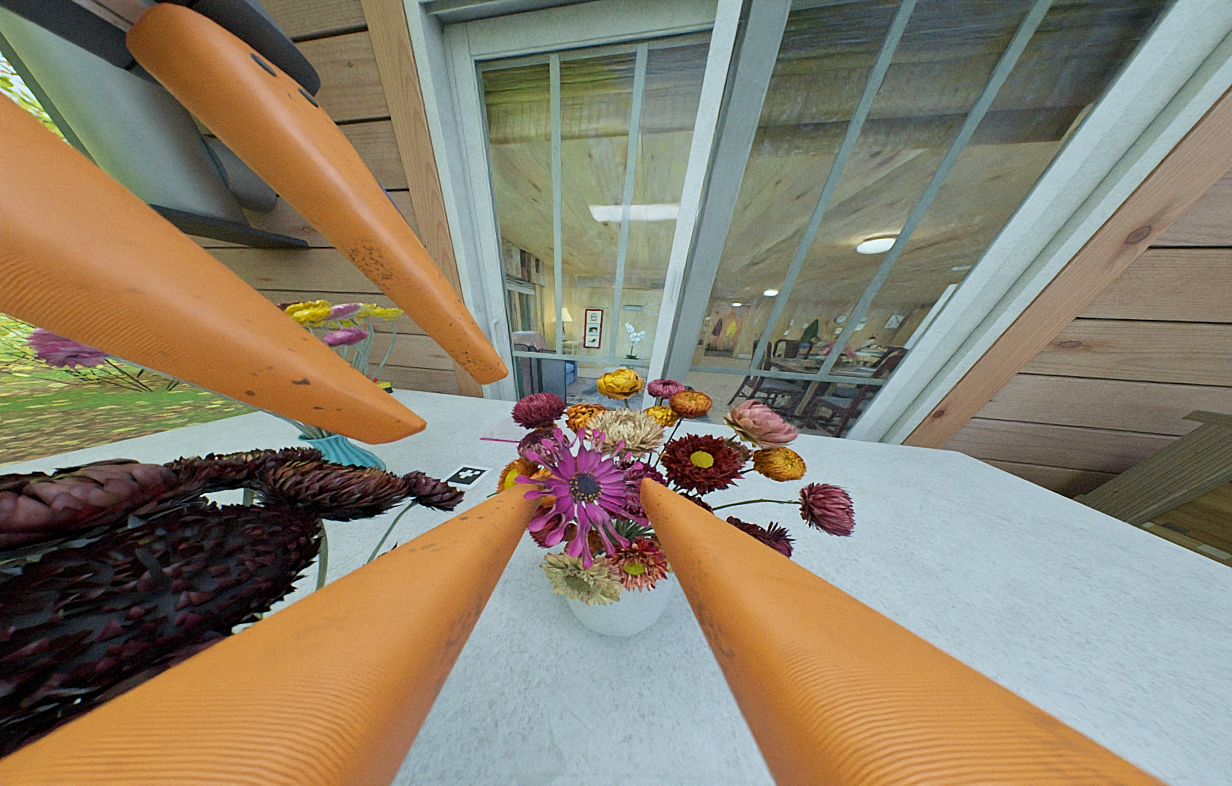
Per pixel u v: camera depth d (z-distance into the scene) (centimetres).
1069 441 73.1
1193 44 41.2
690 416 16.5
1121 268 52.9
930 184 53.3
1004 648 24.0
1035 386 68.0
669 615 25.4
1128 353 61.0
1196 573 33.1
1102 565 33.7
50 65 52.0
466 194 74.3
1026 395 69.4
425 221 74.3
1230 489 57.9
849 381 78.6
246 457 11.3
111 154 59.0
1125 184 47.8
